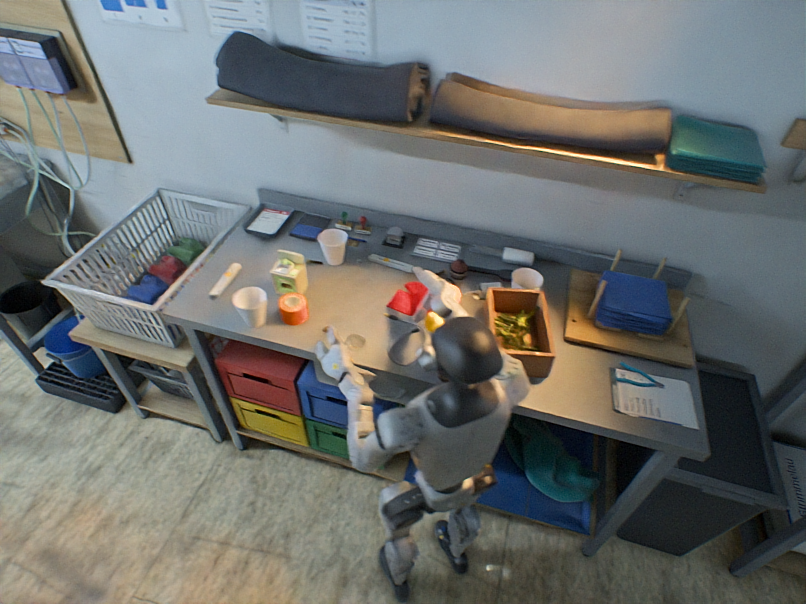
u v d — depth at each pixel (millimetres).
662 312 1407
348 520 1947
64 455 2119
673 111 1301
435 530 1911
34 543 1868
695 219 1484
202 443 2170
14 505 1967
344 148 1681
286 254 1523
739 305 1641
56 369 2338
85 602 1733
